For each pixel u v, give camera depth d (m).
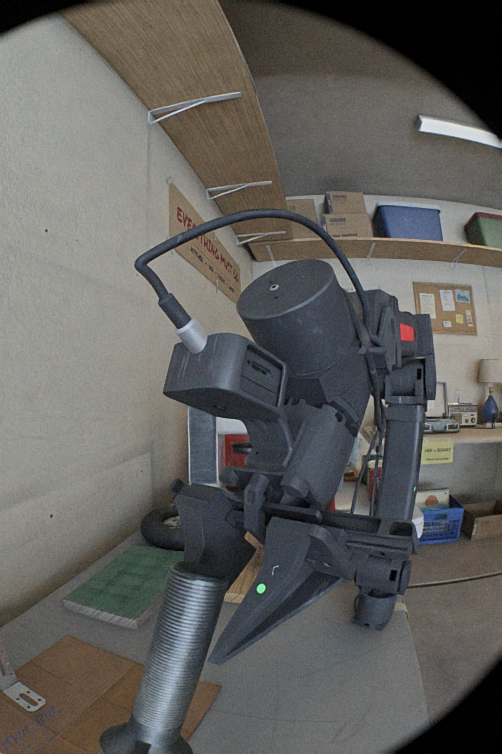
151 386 1.121
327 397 0.202
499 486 2.306
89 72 0.682
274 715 0.281
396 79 1.091
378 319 0.242
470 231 2.166
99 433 0.850
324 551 0.151
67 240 0.714
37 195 0.605
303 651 0.396
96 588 0.565
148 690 0.142
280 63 1.210
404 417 0.424
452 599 1.271
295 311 0.177
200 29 0.615
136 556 0.701
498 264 2.126
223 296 1.995
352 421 0.211
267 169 1.497
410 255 2.440
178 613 0.149
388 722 0.221
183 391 0.168
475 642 0.886
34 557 0.611
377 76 1.123
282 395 0.170
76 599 0.523
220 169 1.521
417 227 2.161
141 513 1.042
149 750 0.126
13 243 0.564
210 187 1.711
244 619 0.151
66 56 0.575
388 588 0.385
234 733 0.260
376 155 1.956
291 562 0.150
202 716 0.288
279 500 0.190
